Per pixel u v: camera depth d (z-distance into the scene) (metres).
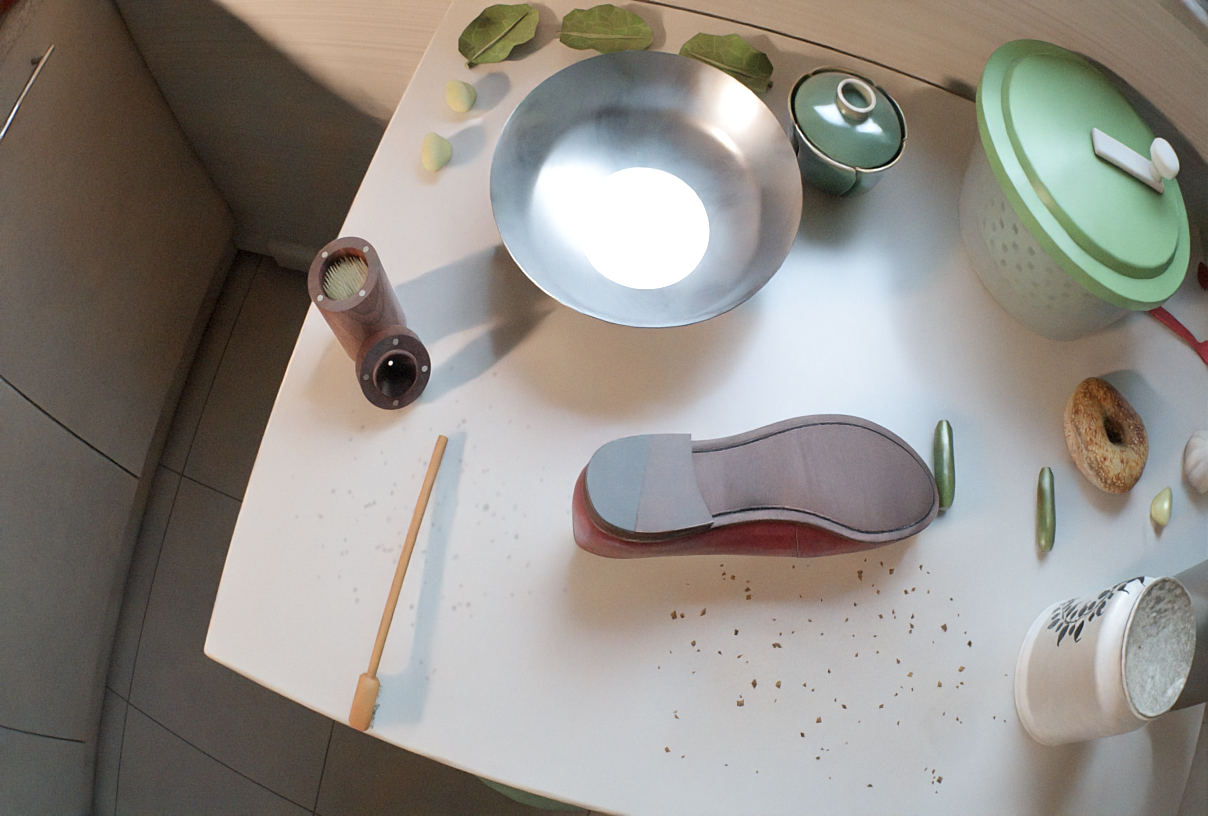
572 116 0.570
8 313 0.733
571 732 0.457
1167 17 0.422
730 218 0.564
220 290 1.414
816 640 0.475
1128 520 0.495
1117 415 0.495
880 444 0.484
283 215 1.270
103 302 0.968
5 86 0.596
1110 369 0.541
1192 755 0.409
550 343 0.547
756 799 0.440
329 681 0.465
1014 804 0.424
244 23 0.816
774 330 0.550
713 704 0.463
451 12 0.666
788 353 0.544
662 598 0.487
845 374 0.539
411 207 0.588
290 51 0.858
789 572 0.491
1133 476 0.474
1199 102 0.475
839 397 0.533
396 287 0.563
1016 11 0.529
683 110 0.577
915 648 0.471
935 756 0.443
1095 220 0.429
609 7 0.650
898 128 0.534
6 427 0.761
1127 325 0.556
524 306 0.557
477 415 0.529
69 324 0.889
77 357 0.924
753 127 0.549
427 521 0.504
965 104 0.634
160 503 1.264
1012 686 0.457
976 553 0.492
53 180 0.774
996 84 0.479
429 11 0.757
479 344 0.547
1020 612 0.475
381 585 0.489
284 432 0.525
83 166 0.837
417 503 0.498
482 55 0.638
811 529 0.448
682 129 0.582
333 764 1.116
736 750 0.452
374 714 0.456
